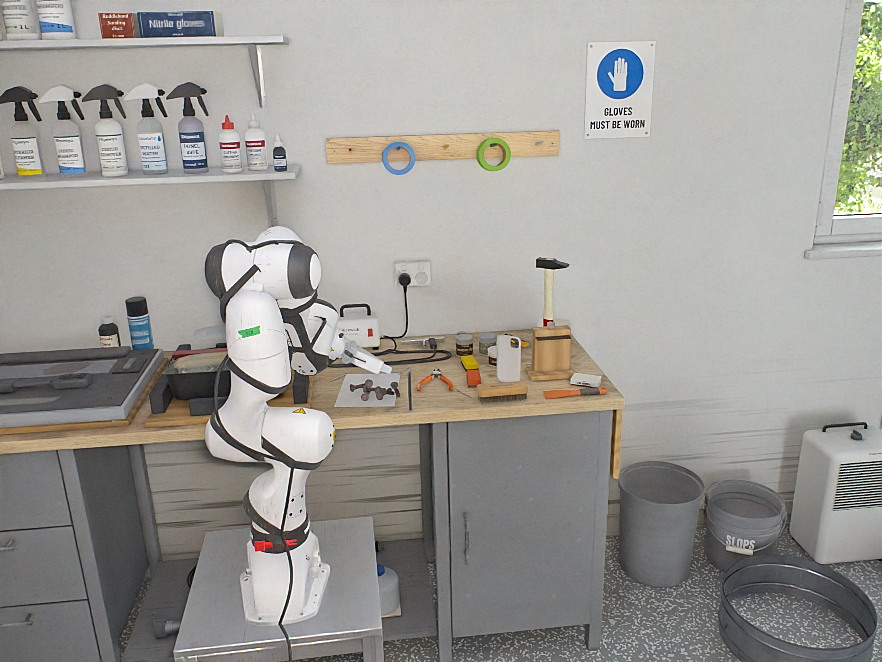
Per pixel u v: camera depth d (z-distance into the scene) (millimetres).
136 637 2377
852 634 2486
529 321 2708
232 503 2800
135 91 2199
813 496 2796
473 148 2473
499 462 2186
